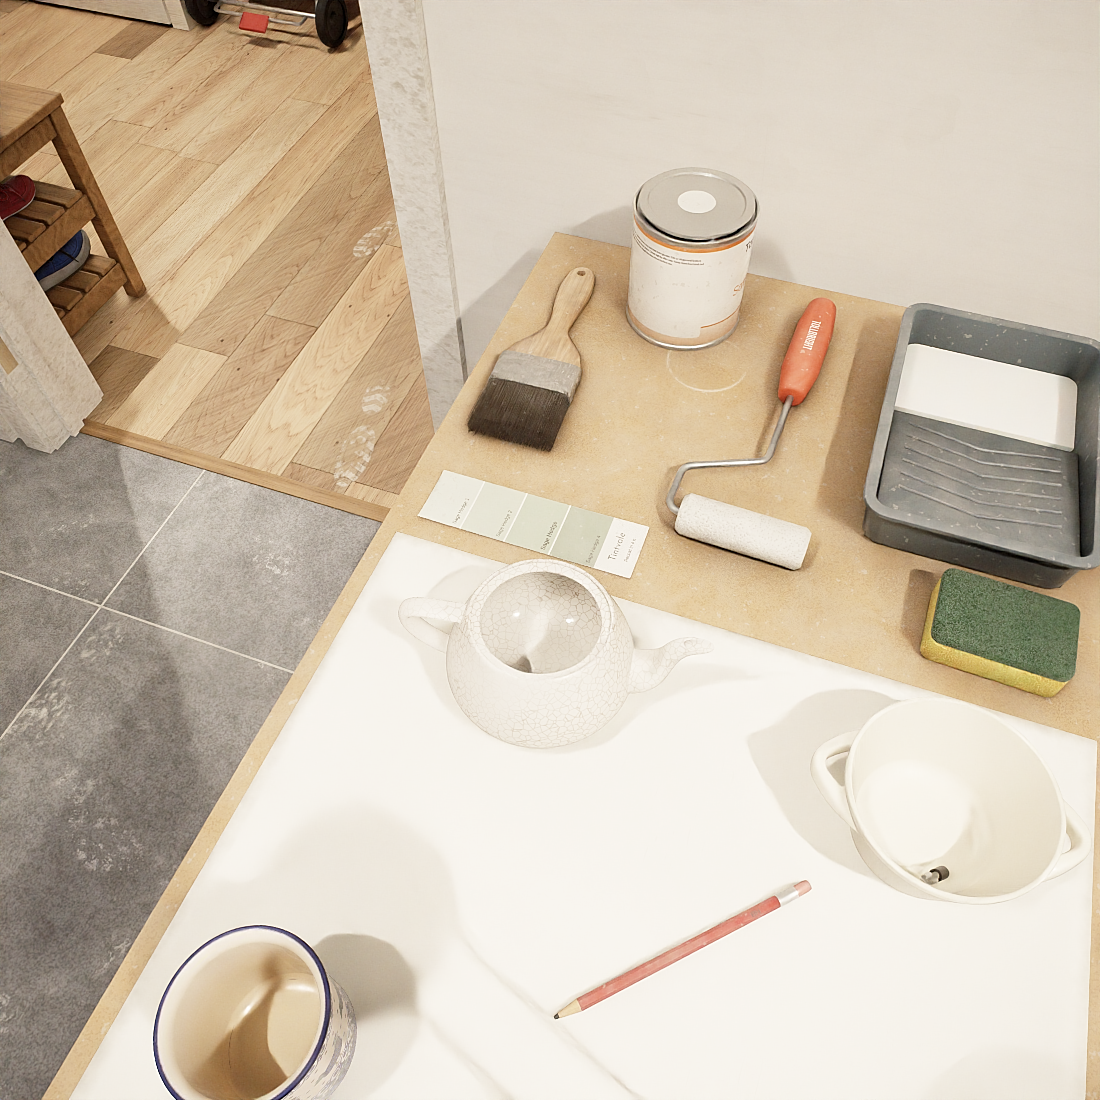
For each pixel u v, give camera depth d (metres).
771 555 0.687
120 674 1.562
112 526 1.745
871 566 0.704
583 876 0.573
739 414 0.798
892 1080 0.507
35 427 1.796
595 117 0.878
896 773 0.600
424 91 0.905
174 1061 0.439
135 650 1.588
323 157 2.449
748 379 0.822
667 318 0.818
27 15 2.936
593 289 0.896
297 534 1.728
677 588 0.695
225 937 0.465
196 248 2.231
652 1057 0.515
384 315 2.081
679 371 0.829
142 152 2.474
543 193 0.967
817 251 0.907
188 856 0.584
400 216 1.042
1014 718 0.630
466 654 0.581
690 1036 0.521
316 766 0.617
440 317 1.148
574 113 0.882
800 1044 0.518
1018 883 0.510
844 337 0.852
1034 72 0.718
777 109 0.811
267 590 1.656
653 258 0.779
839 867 0.574
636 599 0.690
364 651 0.667
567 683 0.562
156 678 1.557
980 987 0.533
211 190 2.369
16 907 1.343
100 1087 0.510
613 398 0.811
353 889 0.570
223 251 2.223
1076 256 0.821
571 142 0.908
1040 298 0.864
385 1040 0.522
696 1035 0.521
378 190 2.358
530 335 0.839
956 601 0.648
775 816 0.593
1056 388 0.792
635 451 0.775
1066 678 0.613
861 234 0.877
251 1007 0.527
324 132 2.518
